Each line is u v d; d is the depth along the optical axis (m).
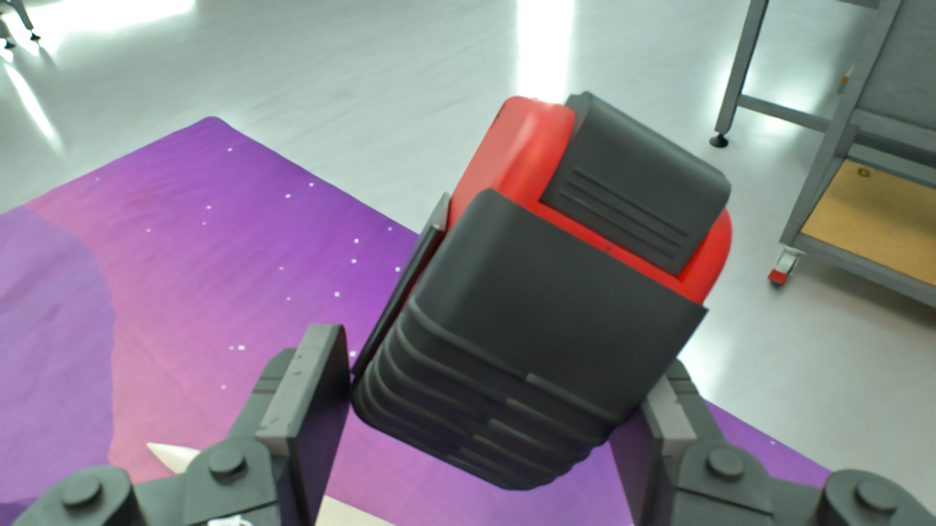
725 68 2.190
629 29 2.500
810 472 0.240
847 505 0.074
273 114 2.054
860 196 1.360
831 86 2.059
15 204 1.711
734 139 1.818
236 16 2.817
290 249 0.363
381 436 0.264
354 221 0.376
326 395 0.108
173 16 2.863
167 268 0.354
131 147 1.928
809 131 1.838
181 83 2.279
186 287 0.341
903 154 1.454
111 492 0.077
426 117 1.992
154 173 0.434
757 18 1.515
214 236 0.375
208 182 0.422
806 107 1.952
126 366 0.299
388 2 2.866
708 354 1.207
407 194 1.666
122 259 0.362
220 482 0.079
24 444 0.266
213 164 0.439
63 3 3.120
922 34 0.923
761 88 2.063
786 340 1.225
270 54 2.450
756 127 1.867
